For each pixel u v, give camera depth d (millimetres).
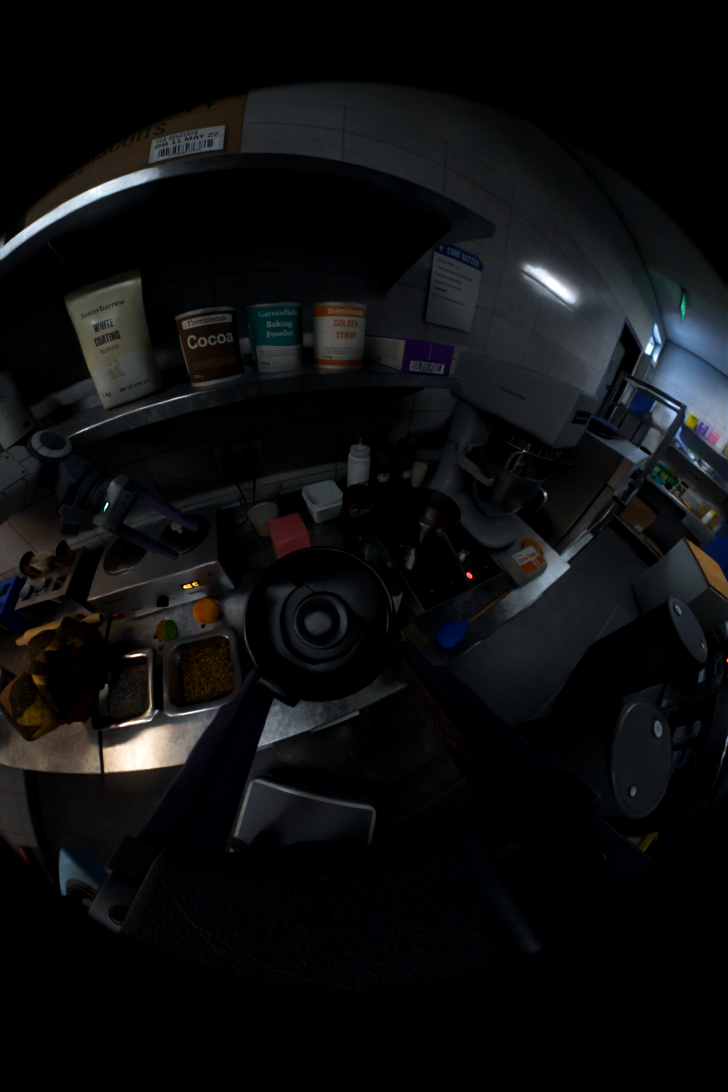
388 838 628
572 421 370
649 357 931
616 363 1157
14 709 135
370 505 520
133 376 260
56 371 254
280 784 689
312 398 610
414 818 692
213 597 557
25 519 386
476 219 179
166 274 256
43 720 166
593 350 808
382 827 668
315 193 152
